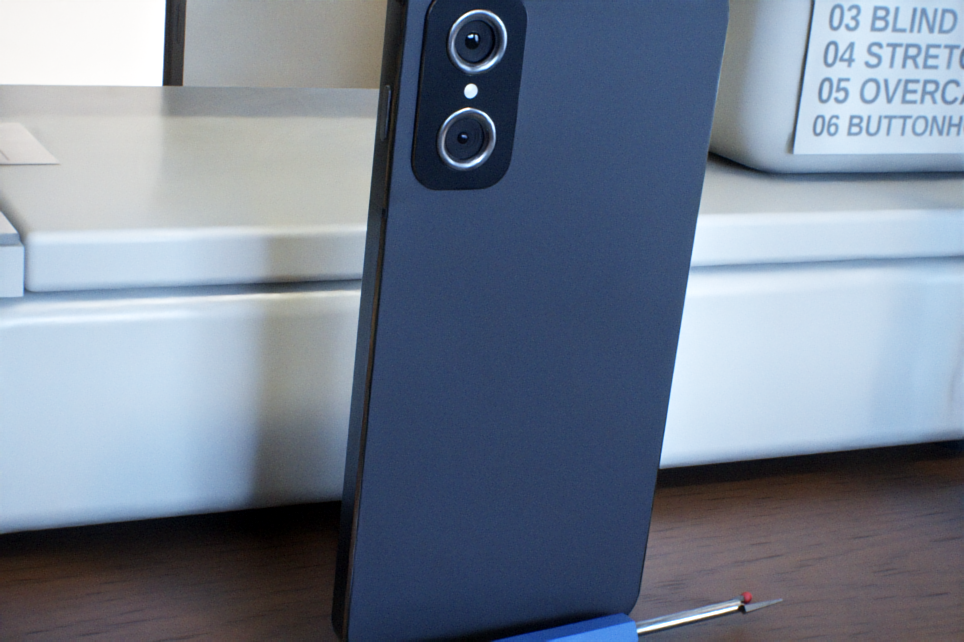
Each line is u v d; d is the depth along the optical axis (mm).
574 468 363
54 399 379
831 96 482
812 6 472
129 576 389
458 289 336
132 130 479
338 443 413
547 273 344
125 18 580
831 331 469
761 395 465
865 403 482
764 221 448
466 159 327
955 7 492
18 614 367
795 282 459
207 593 384
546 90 330
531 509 362
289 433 407
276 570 398
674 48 339
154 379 388
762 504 464
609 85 335
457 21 315
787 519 455
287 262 394
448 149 325
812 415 475
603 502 370
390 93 318
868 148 493
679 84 342
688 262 358
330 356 405
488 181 330
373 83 770
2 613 366
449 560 357
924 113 498
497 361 346
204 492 402
